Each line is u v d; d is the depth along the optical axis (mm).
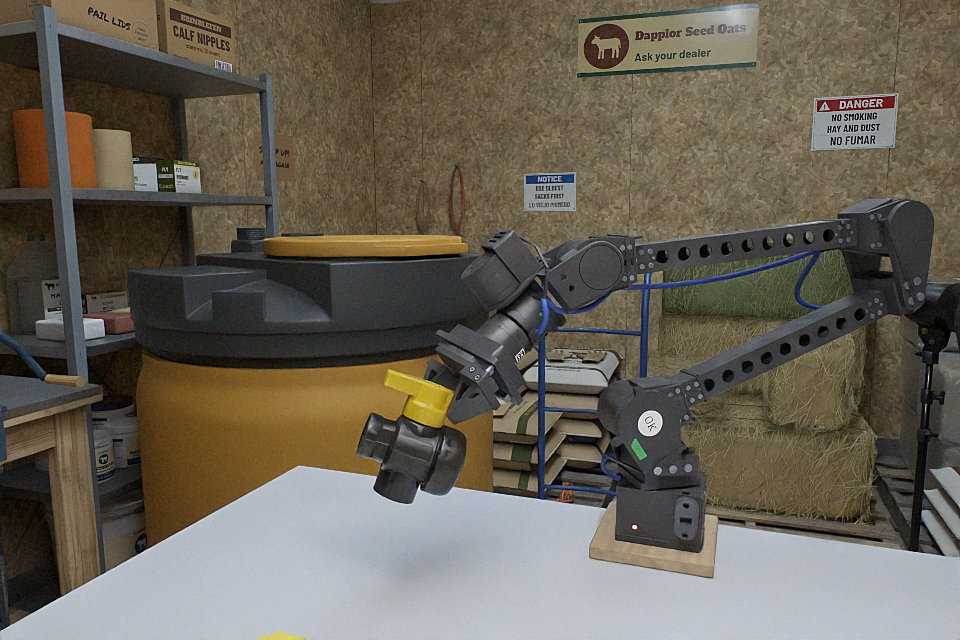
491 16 3880
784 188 3493
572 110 3799
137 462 2156
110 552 2085
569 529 894
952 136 3222
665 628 677
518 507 964
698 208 3646
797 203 3482
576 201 3860
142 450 1724
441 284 1624
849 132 3358
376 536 878
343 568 798
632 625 682
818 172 3431
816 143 3412
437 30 3998
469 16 3923
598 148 3779
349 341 1518
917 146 3274
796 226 820
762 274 3122
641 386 800
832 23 3324
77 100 2324
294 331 1481
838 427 2665
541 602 724
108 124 2443
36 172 1882
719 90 3533
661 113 3644
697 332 3252
